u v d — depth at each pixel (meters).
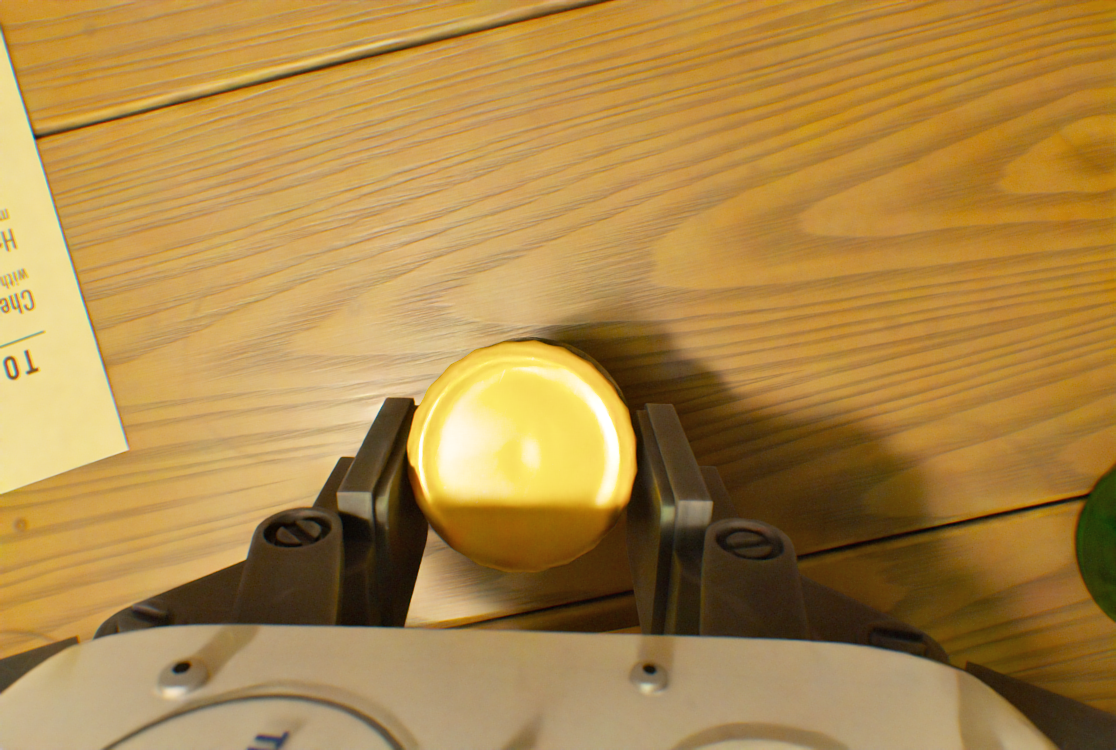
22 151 0.233
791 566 0.098
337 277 0.228
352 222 0.228
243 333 0.229
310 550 0.100
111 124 0.233
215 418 0.229
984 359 0.219
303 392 0.228
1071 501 0.219
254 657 0.070
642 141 0.225
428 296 0.227
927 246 0.220
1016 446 0.218
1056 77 0.220
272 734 0.060
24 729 0.061
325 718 0.062
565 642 0.074
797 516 0.221
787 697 0.066
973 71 0.221
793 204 0.222
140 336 0.231
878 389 0.220
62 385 0.231
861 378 0.221
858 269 0.221
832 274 0.222
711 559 0.099
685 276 0.224
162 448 0.230
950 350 0.220
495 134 0.227
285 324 0.229
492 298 0.226
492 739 0.059
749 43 0.224
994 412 0.219
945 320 0.220
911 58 0.222
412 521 0.135
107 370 0.231
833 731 0.062
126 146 0.232
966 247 0.220
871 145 0.222
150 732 0.060
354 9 0.230
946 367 0.220
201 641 0.073
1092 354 0.218
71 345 0.231
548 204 0.226
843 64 0.223
